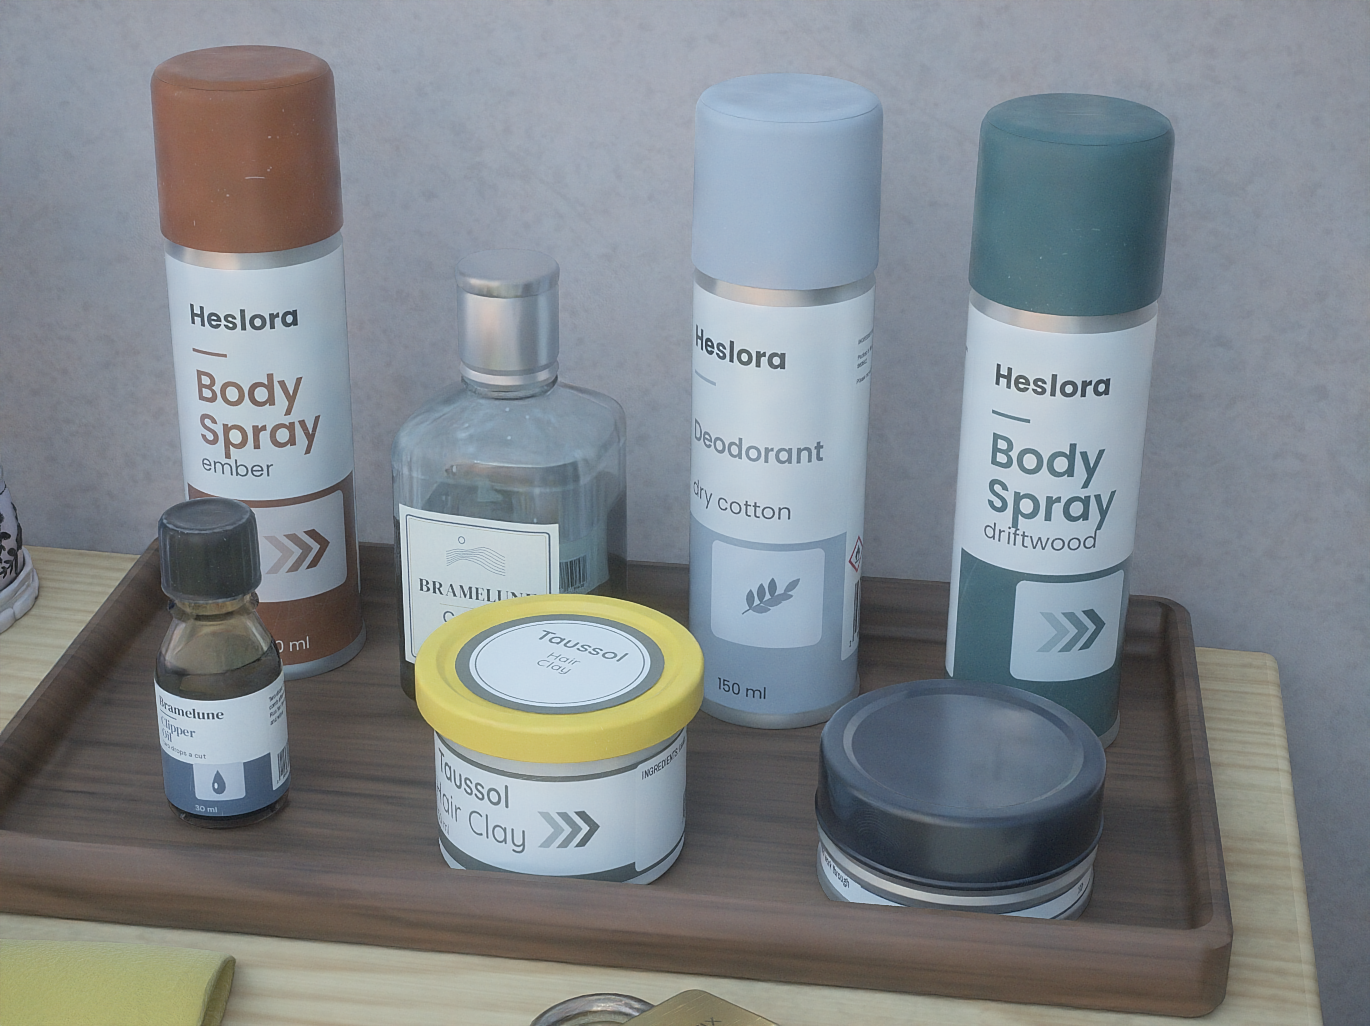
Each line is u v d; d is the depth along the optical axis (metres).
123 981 0.504
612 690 0.541
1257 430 0.676
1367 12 0.623
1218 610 0.701
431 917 0.535
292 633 0.640
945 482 0.699
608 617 0.575
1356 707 0.707
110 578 0.714
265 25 0.676
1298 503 0.683
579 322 0.697
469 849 0.550
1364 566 0.688
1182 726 0.599
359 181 0.691
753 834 0.577
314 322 0.610
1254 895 0.566
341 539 0.641
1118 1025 0.519
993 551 0.591
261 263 0.596
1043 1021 0.520
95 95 0.694
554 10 0.660
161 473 0.742
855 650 0.632
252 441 0.615
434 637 0.561
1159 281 0.568
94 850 0.540
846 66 0.653
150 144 0.697
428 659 0.551
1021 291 0.560
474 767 0.538
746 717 0.624
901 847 0.526
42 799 0.588
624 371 0.702
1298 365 0.666
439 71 0.673
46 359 0.733
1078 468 0.575
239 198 0.588
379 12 0.669
